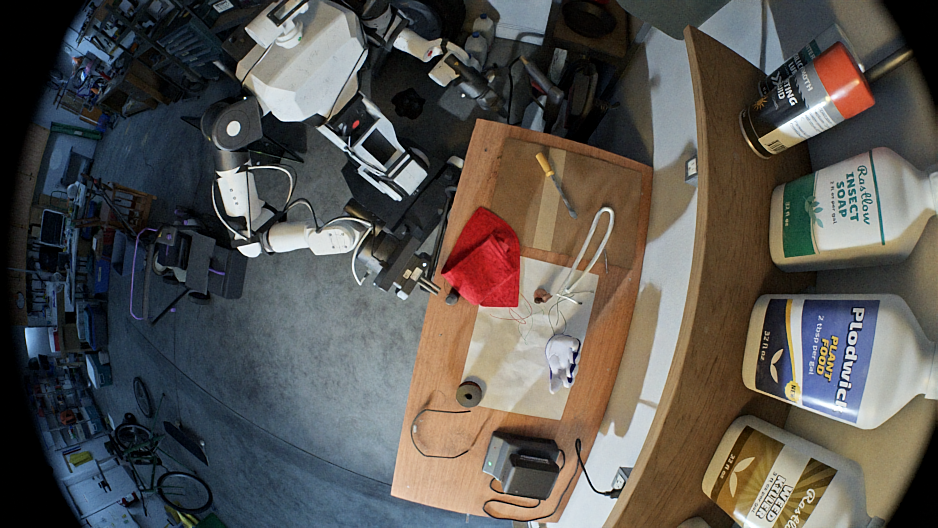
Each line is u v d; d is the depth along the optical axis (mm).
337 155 1694
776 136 187
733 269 222
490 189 797
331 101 587
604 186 792
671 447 212
